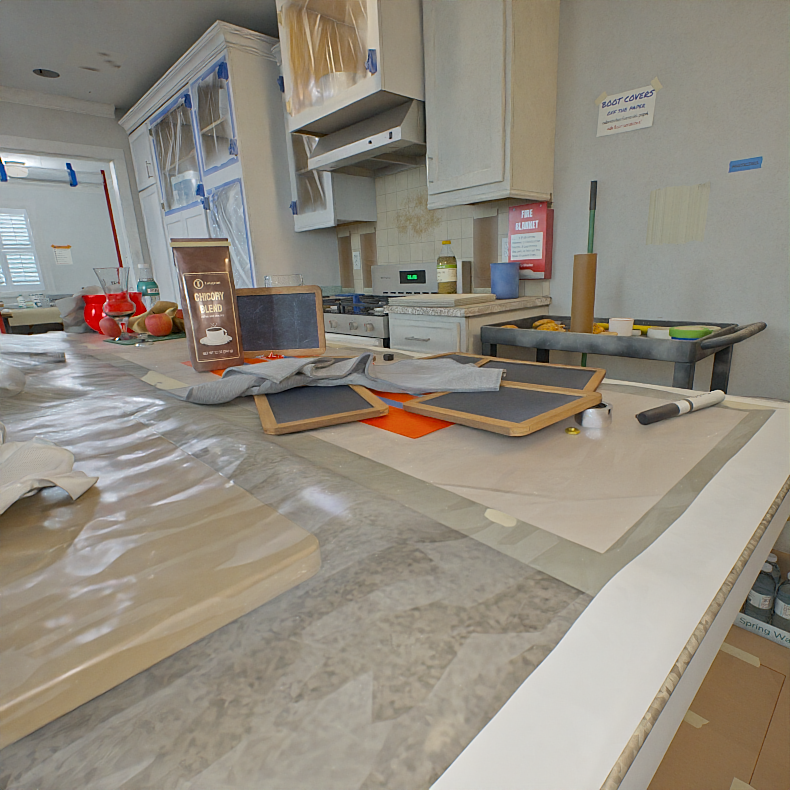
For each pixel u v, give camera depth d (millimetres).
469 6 1825
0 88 3480
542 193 2043
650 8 1693
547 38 1893
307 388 607
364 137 2226
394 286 2865
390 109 2176
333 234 3285
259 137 2827
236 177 2857
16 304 6664
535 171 1984
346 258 3270
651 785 986
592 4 1826
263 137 2843
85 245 7375
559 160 2049
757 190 1582
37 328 7111
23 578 229
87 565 237
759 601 1342
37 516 290
